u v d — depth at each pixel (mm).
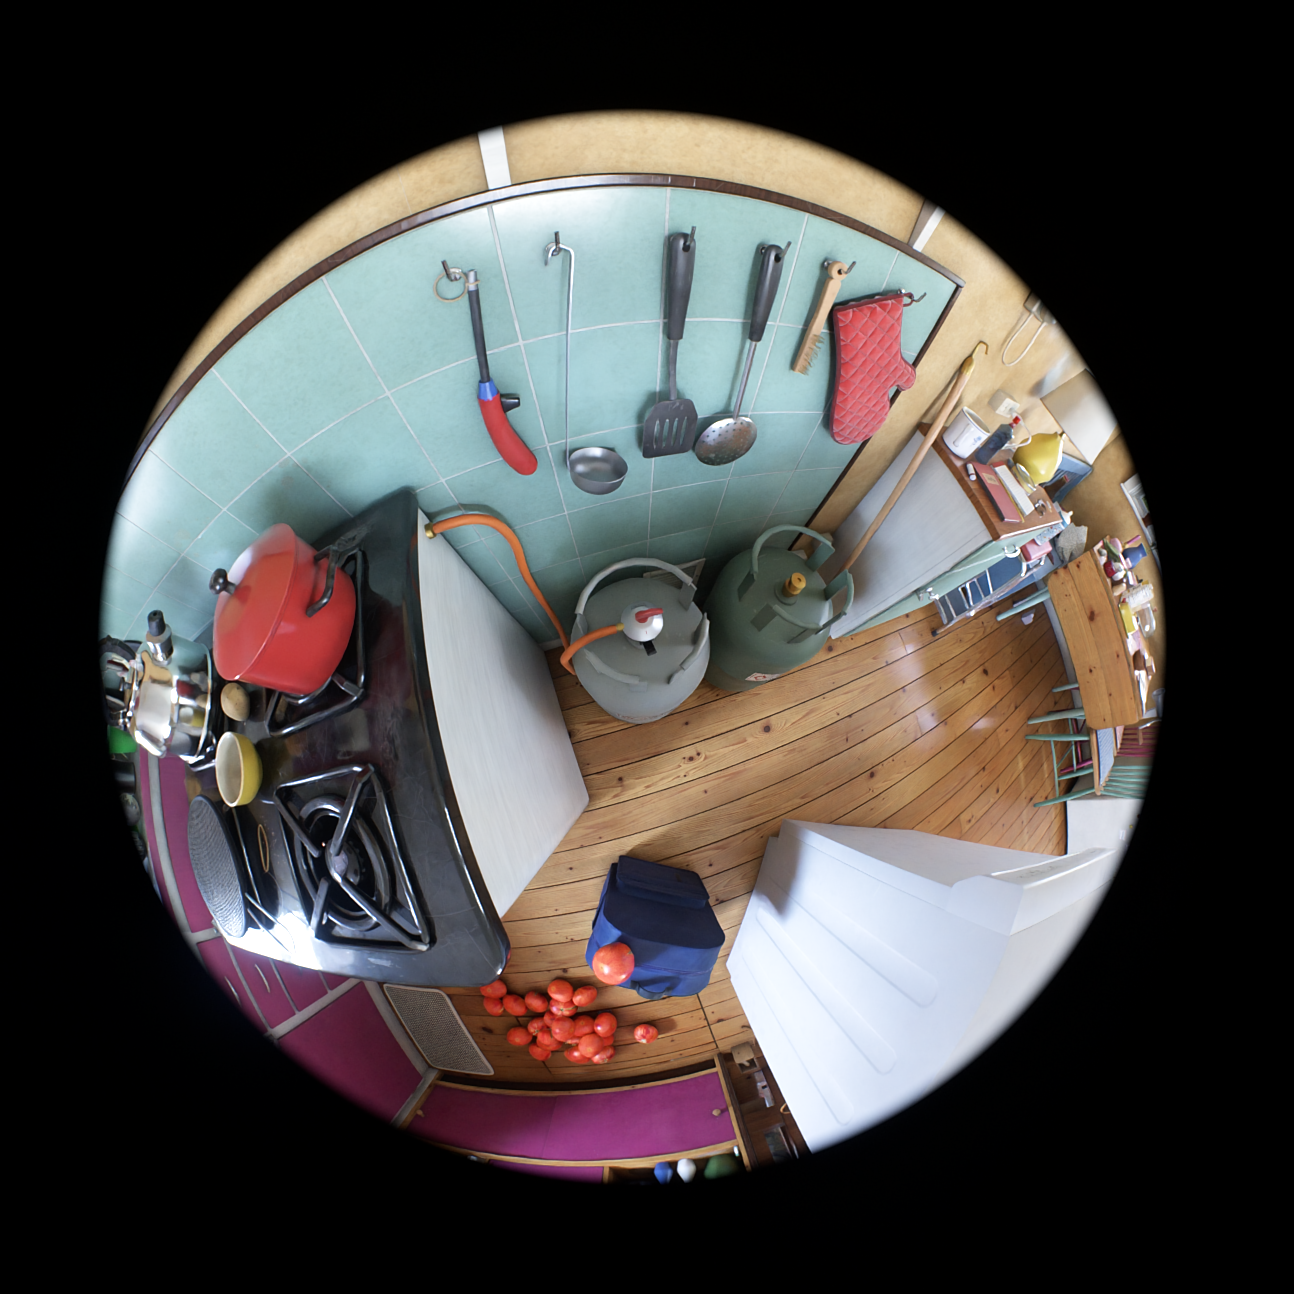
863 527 780
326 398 197
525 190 95
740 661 749
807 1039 334
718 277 210
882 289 197
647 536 681
